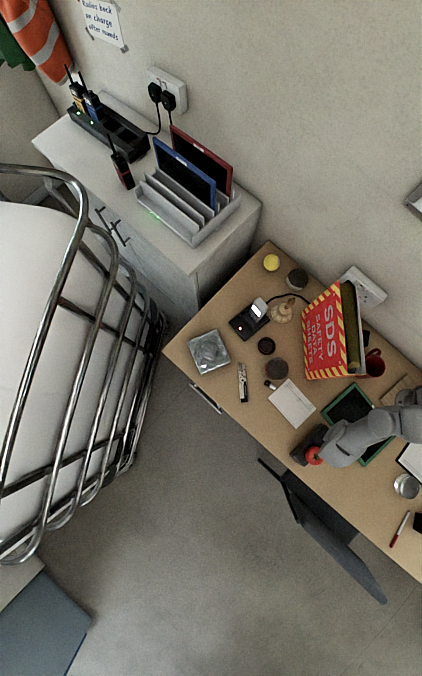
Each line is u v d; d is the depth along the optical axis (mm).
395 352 997
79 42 819
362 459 906
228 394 942
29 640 1008
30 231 590
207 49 572
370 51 376
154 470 1565
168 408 1637
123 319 963
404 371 984
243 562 1486
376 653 1390
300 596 1457
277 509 1552
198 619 1411
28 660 912
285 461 907
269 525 1532
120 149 880
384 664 1373
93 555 1454
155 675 1325
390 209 598
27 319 572
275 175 773
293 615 1434
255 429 923
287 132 629
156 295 1768
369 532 871
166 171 816
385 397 952
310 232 862
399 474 912
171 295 1519
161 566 1463
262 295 1016
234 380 952
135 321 1159
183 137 734
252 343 980
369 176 572
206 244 872
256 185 866
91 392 873
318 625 1425
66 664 1028
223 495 1555
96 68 900
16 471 565
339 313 700
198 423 1628
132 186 893
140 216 883
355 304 703
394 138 471
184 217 800
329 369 762
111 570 1444
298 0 370
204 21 510
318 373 843
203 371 908
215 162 728
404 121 434
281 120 612
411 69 358
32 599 1215
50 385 636
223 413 1644
